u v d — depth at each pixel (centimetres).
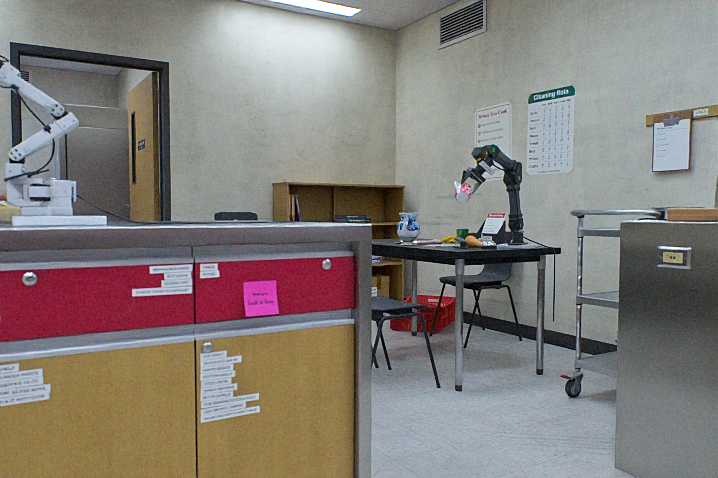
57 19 425.8
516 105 440.5
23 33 415.2
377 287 541.9
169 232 112.6
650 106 347.4
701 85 321.2
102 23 441.3
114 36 445.9
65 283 105.7
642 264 202.5
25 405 103.2
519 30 436.1
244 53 498.9
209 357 119.8
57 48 425.5
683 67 329.6
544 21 415.4
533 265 429.6
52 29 424.4
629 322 207.4
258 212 511.4
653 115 344.2
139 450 113.5
